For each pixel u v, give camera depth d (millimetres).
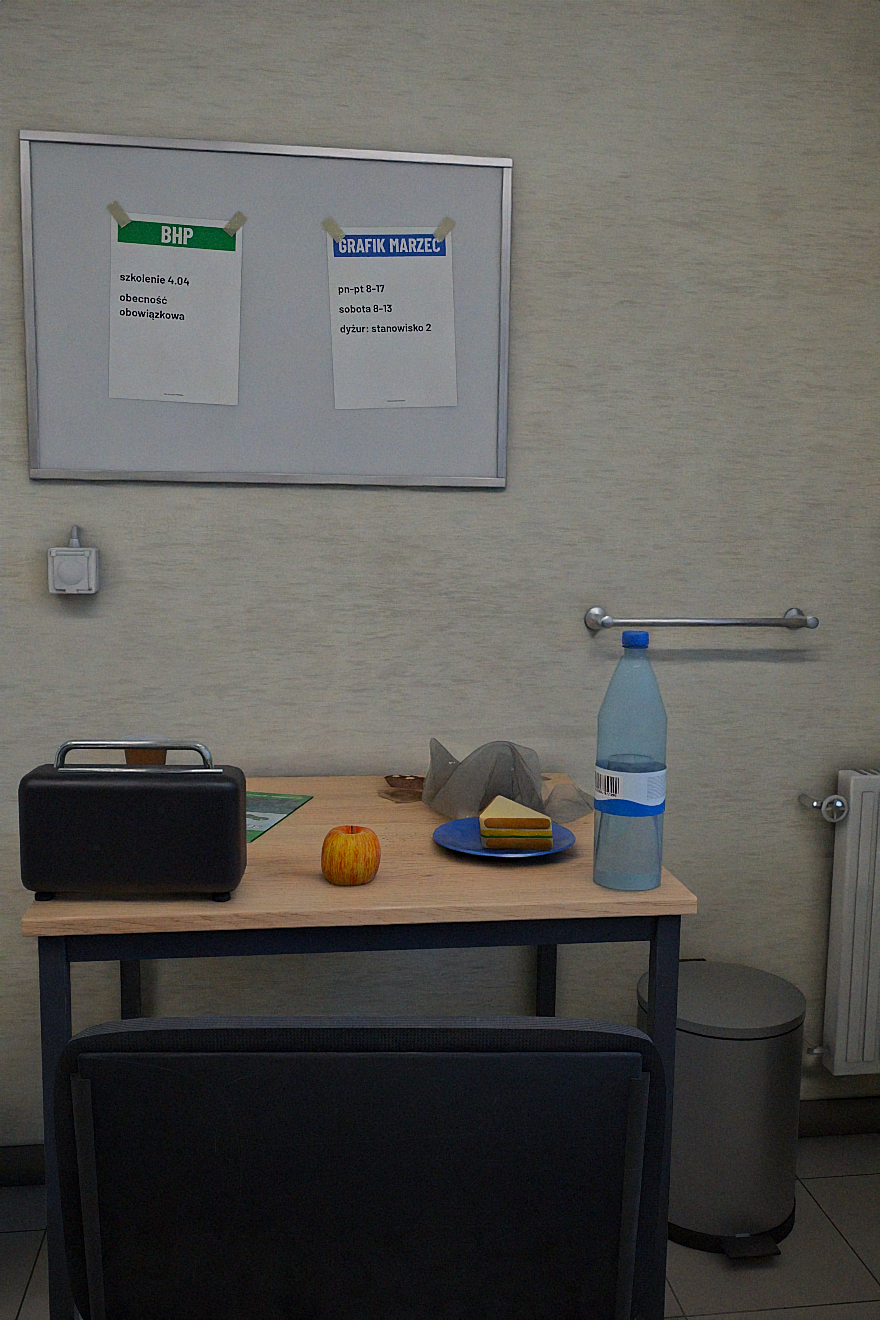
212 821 1364
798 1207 2056
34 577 1960
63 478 1933
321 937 1397
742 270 2059
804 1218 2024
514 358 2024
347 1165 862
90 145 1879
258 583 2013
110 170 1888
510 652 2089
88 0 1859
